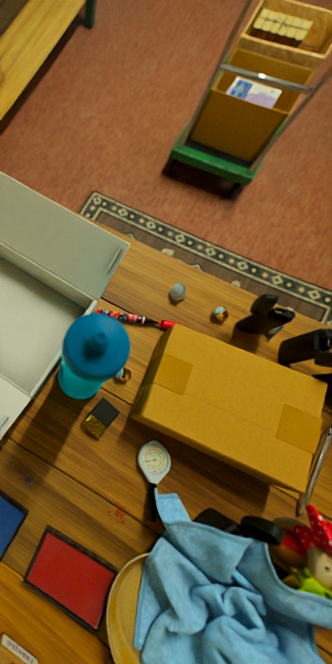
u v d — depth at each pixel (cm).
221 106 132.1
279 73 134.2
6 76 163.7
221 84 145.7
